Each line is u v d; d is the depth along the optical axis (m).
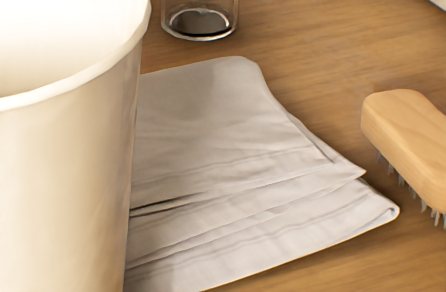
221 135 0.679
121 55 0.425
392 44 0.815
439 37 0.825
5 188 0.414
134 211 0.622
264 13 0.849
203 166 0.653
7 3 0.531
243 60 0.725
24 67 0.542
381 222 0.632
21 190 0.418
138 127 0.684
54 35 0.529
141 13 0.459
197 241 0.610
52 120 0.411
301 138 0.680
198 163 0.655
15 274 0.436
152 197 0.630
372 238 0.633
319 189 0.647
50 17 0.526
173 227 0.615
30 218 0.426
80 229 0.448
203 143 0.672
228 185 0.642
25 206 0.422
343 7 0.860
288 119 0.697
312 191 0.646
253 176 0.649
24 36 0.536
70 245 0.447
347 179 0.656
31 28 0.533
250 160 0.660
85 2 0.511
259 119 0.695
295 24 0.836
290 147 0.672
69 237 0.444
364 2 0.868
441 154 0.636
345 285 0.600
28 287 0.442
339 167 0.663
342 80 0.772
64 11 0.521
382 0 0.871
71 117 0.417
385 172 0.685
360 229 0.628
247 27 0.831
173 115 0.694
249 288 0.596
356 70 0.784
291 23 0.838
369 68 0.787
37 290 0.445
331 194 0.647
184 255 0.603
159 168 0.650
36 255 0.437
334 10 0.856
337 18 0.846
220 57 0.737
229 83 0.718
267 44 0.811
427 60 0.798
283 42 0.814
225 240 0.613
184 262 0.599
